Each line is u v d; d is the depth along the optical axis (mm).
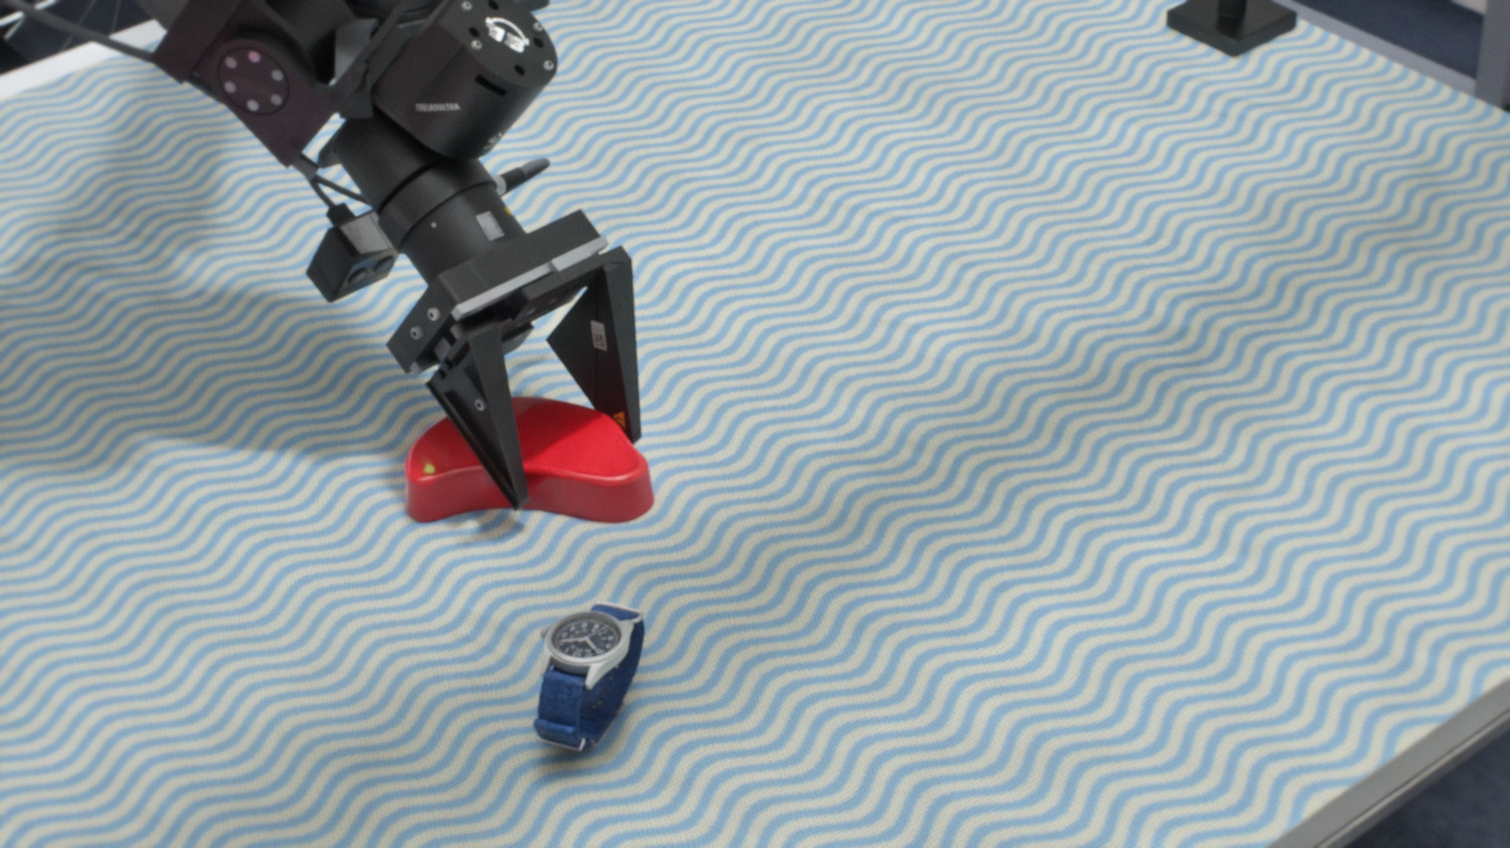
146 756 1329
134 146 1780
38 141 1788
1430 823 2509
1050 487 1478
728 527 1458
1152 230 1675
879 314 1611
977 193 1713
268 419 1543
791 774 1309
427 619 1404
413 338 1446
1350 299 1612
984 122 1780
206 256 1676
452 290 1413
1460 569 1417
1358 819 1339
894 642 1382
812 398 1547
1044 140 1761
